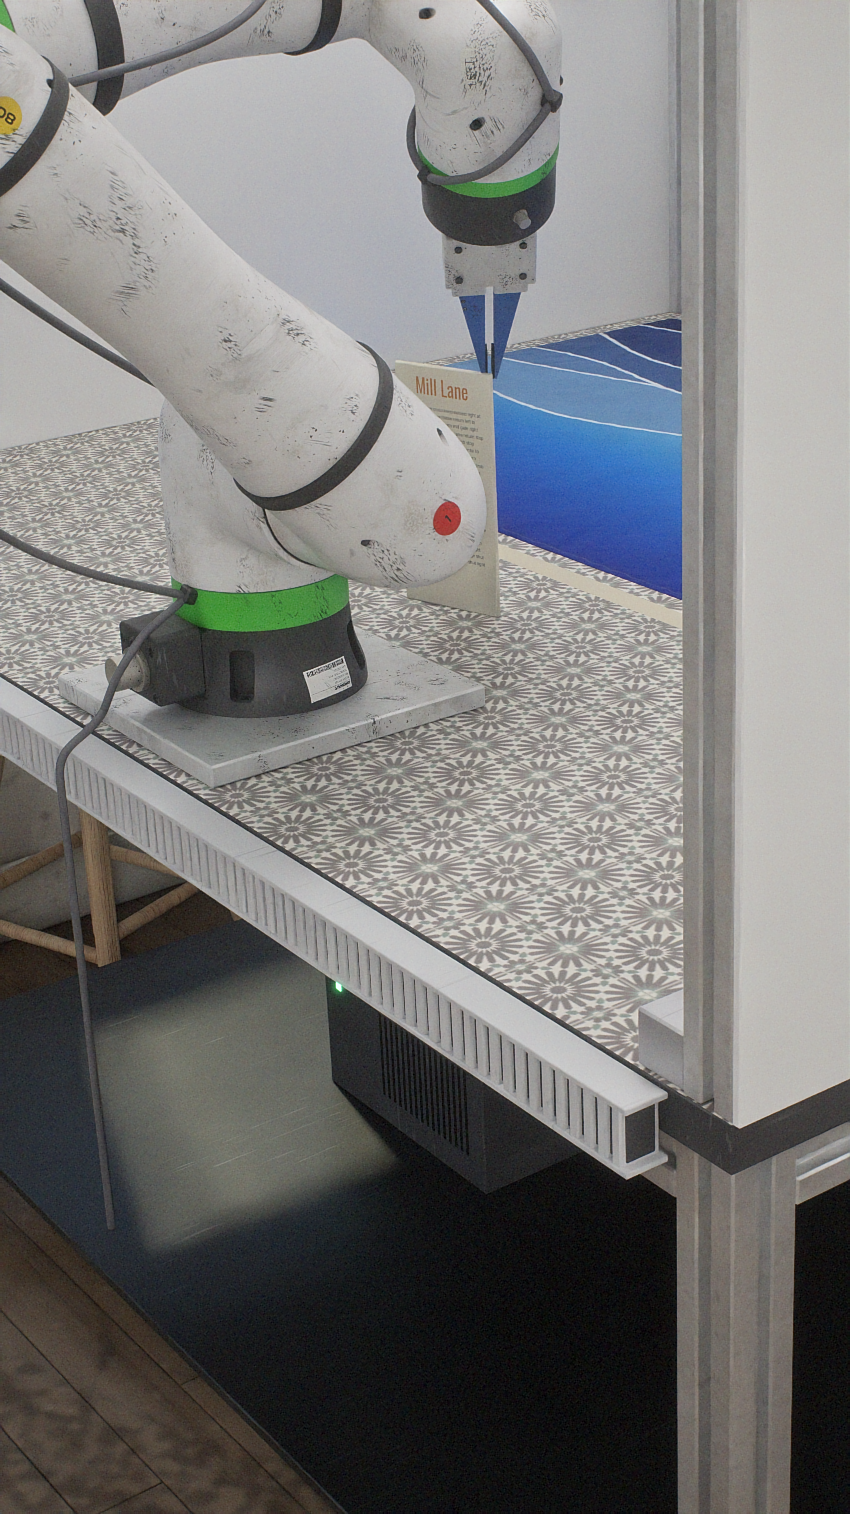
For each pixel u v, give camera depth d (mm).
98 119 1352
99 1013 2706
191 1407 2409
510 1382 2053
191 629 1723
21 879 3384
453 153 1645
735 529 1098
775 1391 1330
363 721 1723
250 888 1555
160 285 1390
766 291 1056
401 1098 2421
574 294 2945
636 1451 1962
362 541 1542
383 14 1619
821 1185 1298
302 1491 2283
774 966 1196
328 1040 2625
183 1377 2455
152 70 1559
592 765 1672
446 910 1468
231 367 1438
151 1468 2325
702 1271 1307
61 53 1491
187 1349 2117
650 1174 1317
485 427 1911
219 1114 2489
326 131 2668
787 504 1103
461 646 1912
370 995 1459
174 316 1405
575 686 1817
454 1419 2011
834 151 1055
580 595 2017
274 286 1469
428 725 1756
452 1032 1380
